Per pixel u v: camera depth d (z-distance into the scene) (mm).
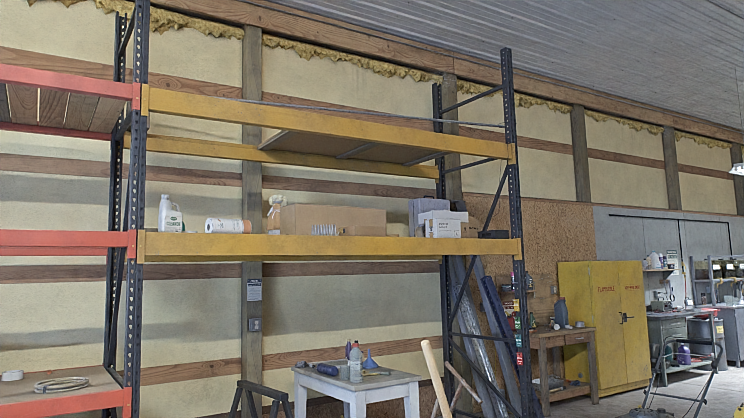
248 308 4603
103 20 4375
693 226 8883
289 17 5123
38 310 3893
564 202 7103
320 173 5310
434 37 5946
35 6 4118
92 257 4124
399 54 5817
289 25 5112
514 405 5166
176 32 4692
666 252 8332
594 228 7398
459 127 6423
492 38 6113
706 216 9164
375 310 5469
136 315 2937
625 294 6745
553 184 7266
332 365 4335
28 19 4081
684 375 7545
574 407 5956
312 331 5058
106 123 3676
